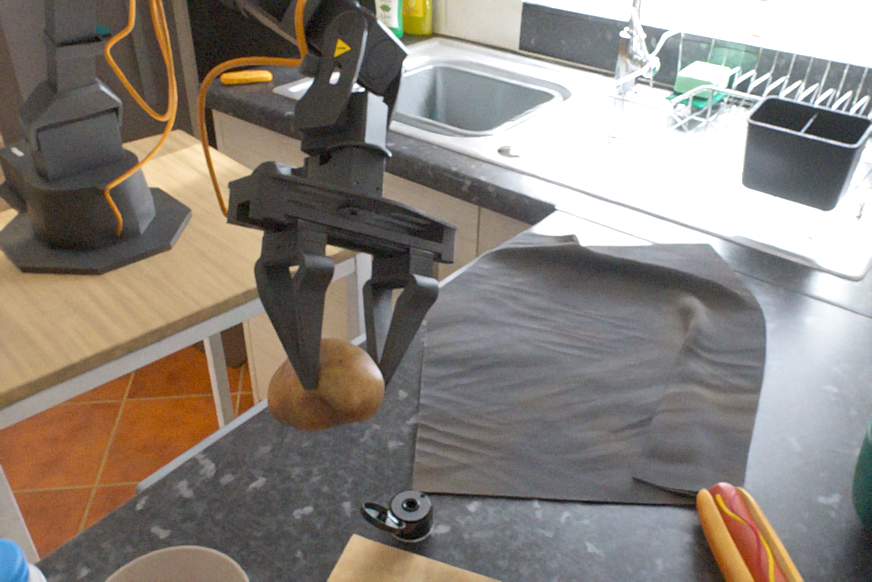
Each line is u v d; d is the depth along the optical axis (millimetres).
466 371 709
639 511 577
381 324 484
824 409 680
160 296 791
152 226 898
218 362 1403
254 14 506
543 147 1184
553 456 620
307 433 639
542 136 1222
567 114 1311
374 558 533
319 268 410
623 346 748
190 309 772
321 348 444
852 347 759
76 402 2003
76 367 701
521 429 646
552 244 917
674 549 548
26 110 782
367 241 451
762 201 1055
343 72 450
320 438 634
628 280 850
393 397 679
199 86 1388
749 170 978
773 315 803
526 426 649
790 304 822
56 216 827
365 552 537
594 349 743
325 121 450
